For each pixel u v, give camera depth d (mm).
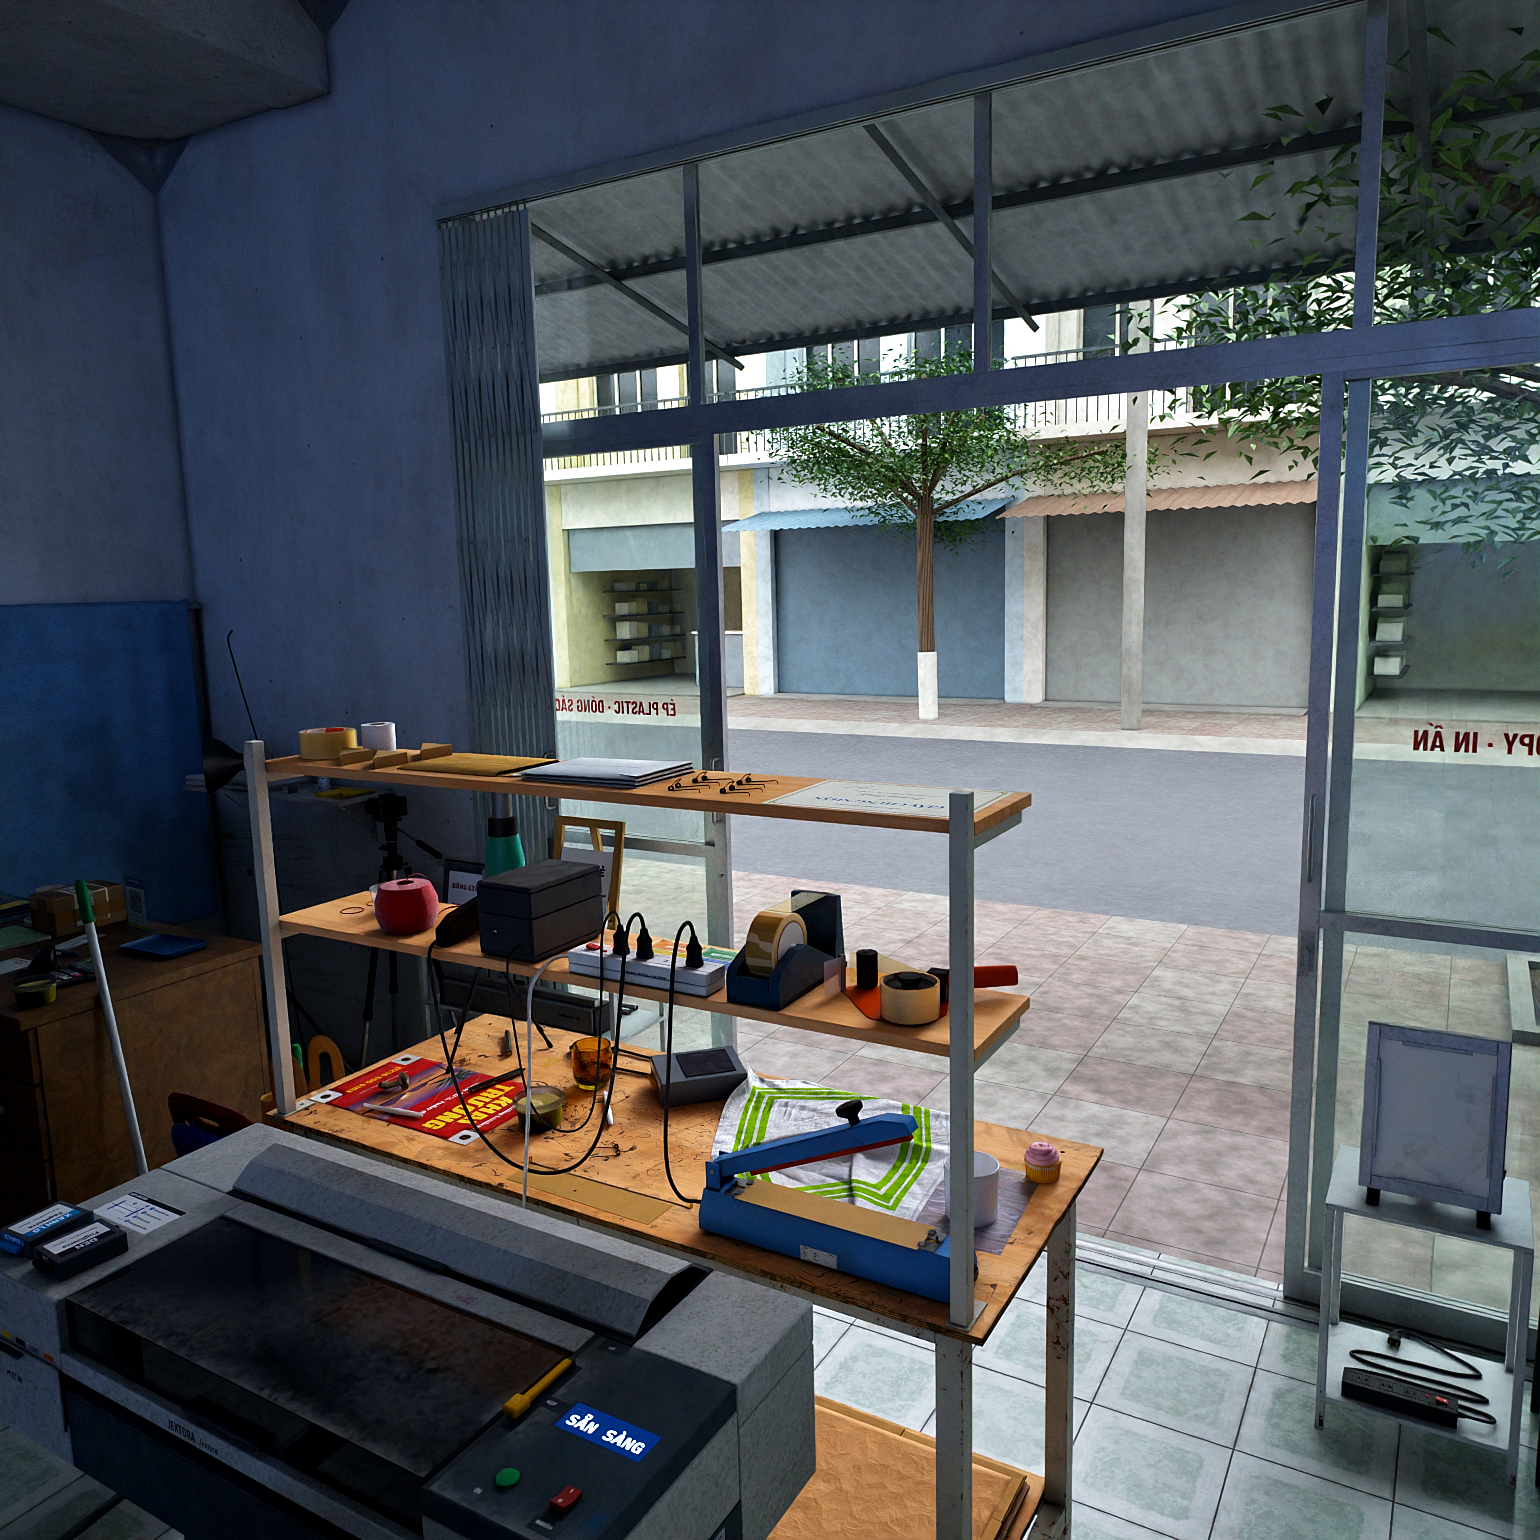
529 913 1911
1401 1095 2470
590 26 3424
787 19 3117
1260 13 2552
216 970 3096
